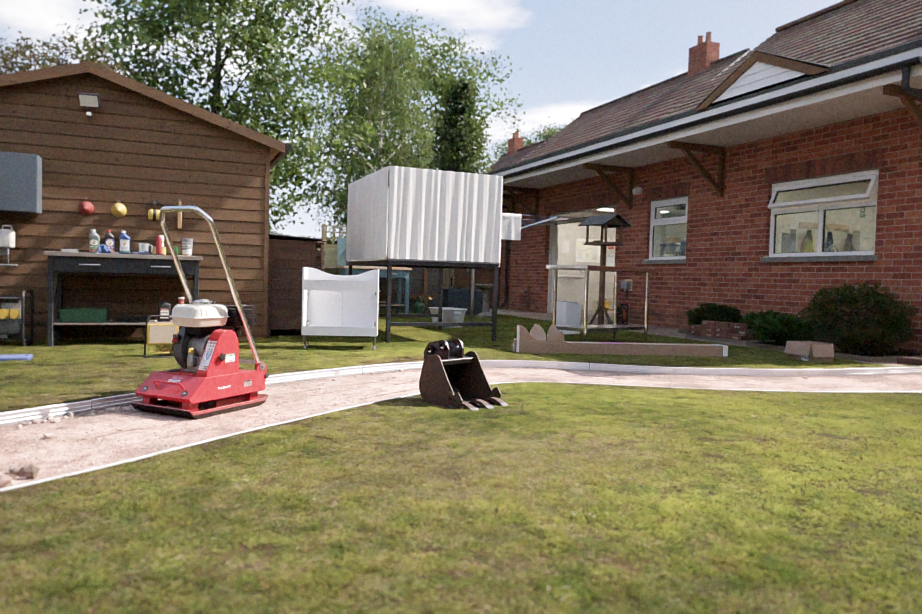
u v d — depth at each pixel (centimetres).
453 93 1907.0
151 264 646.1
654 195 1170.7
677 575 168.9
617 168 1211.4
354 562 169.1
